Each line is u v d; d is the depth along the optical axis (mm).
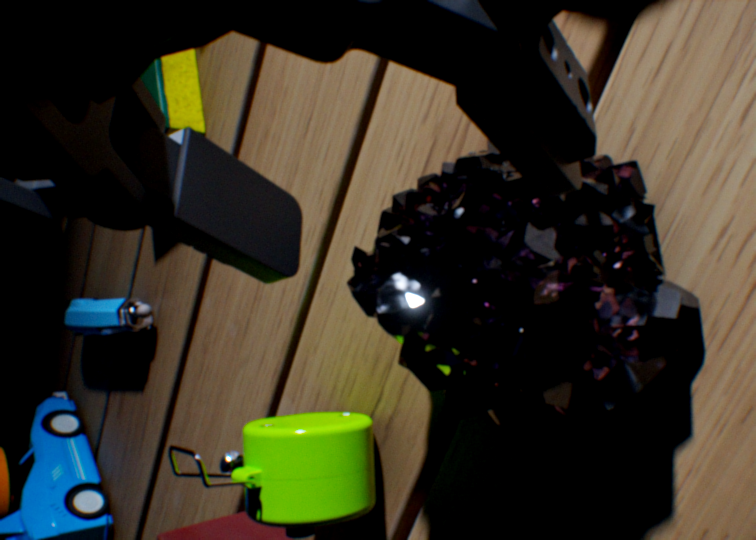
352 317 274
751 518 156
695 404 166
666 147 173
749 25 158
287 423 247
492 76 102
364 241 269
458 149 230
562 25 199
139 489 446
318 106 296
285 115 317
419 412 242
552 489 198
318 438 232
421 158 244
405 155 251
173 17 95
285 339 313
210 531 293
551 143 126
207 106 379
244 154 346
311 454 231
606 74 195
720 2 163
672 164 172
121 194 133
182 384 399
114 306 438
